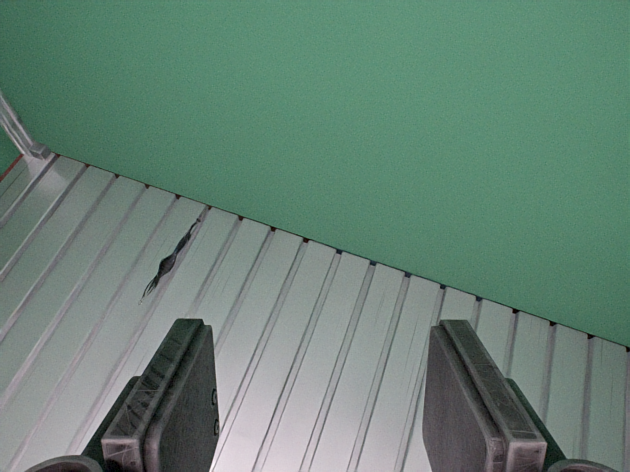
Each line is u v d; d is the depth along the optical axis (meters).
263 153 0.539
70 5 0.451
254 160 0.556
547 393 0.584
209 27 0.416
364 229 0.597
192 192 0.668
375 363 0.586
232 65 0.444
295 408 0.555
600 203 0.430
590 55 0.324
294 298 0.621
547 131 0.386
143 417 0.070
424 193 0.501
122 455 0.066
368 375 0.578
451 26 0.341
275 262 0.644
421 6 0.336
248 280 0.643
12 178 0.686
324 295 0.638
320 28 0.379
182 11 0.412
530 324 0.622
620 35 0.307
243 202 0.643
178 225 0.664
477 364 0.084
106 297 0.607
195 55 0.449
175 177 0.650
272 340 0.592
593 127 0.369
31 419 0.533
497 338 0.610
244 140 0.531
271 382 0.568
